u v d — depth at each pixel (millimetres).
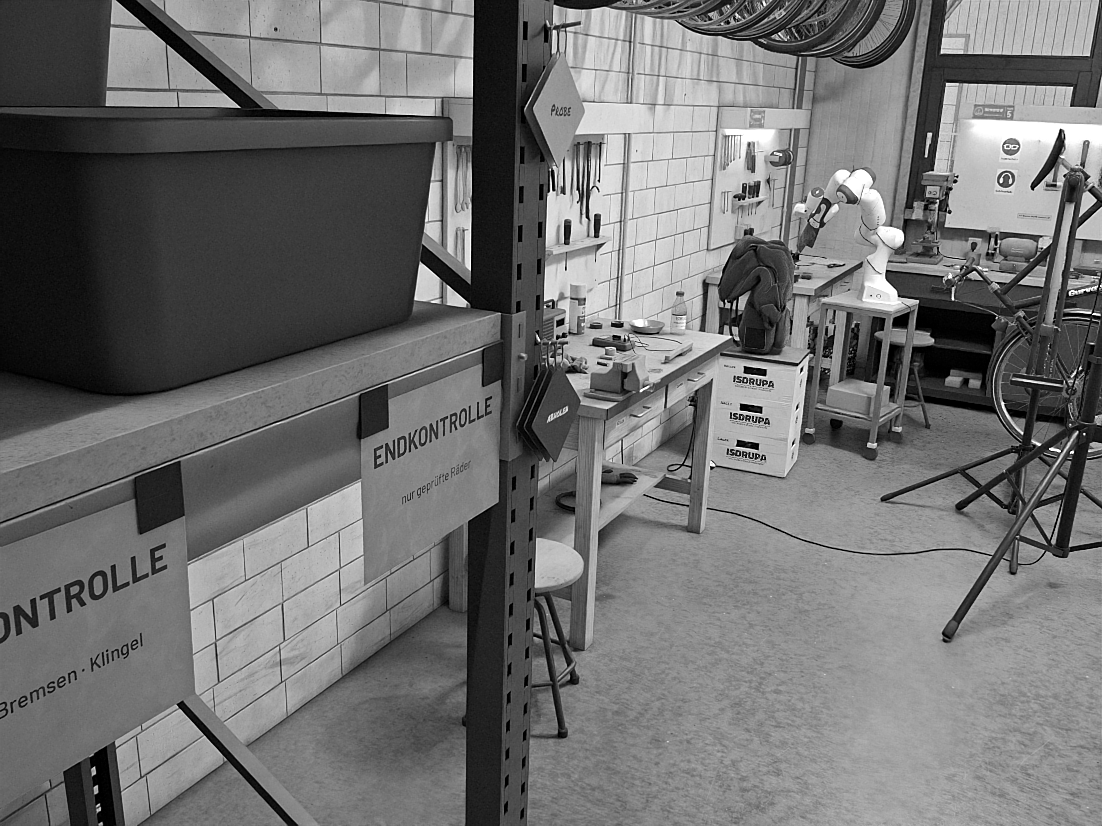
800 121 6101
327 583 2985
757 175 5992
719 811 2599
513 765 1569
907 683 3211
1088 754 2877
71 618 792
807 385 6624
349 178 1067
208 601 2561
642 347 3827
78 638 802
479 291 1335
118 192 828
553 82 1263
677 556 4060
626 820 2555
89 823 2158
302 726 2887
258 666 2773
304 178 1006
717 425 5023
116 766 2198
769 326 4752
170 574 878
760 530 4336
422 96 2996
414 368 1161
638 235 4611
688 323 5421
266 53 2415
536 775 2714
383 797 2607
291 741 2818
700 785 2697
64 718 802
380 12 2756
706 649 3374
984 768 2803
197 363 945
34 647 766
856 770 2778
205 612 2554
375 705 3000
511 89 1239
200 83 2254
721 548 4147
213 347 958
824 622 3577
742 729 2946
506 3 1214
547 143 1276
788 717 3012
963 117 6208
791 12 4068
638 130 4412
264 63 2414
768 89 5971
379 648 3294
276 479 985
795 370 4781
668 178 4816
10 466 732
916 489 4868
